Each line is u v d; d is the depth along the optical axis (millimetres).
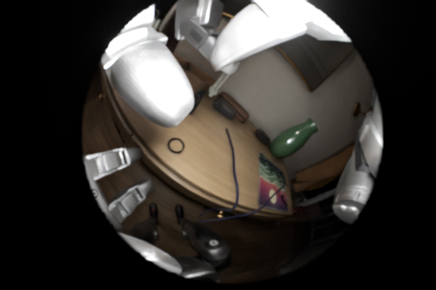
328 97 254
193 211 566
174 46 126
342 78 155
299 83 284
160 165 112
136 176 402
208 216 610
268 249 497
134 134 91
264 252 442
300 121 379
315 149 438
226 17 166
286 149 313
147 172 501
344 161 301
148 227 94
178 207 497
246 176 190
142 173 460
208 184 124
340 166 321
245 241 542
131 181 342
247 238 585
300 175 558
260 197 169
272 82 322
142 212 263
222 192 129
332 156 420
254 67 304
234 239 523
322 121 332
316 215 852
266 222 897
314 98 292
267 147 385
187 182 118
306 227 1342
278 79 306
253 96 380
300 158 511
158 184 518
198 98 159
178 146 127
